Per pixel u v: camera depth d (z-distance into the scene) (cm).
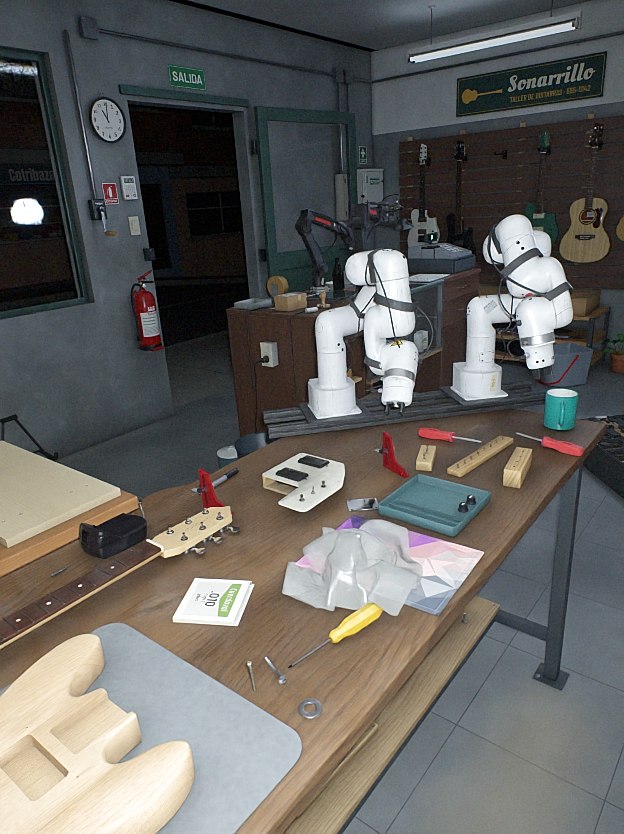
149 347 399.9
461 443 151.0
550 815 146.4
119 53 362.8
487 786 154.5
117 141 367.9
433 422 165.9
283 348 290.2
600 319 503.3
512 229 140.8
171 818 62.4
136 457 374.3
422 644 84.8
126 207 384.8
